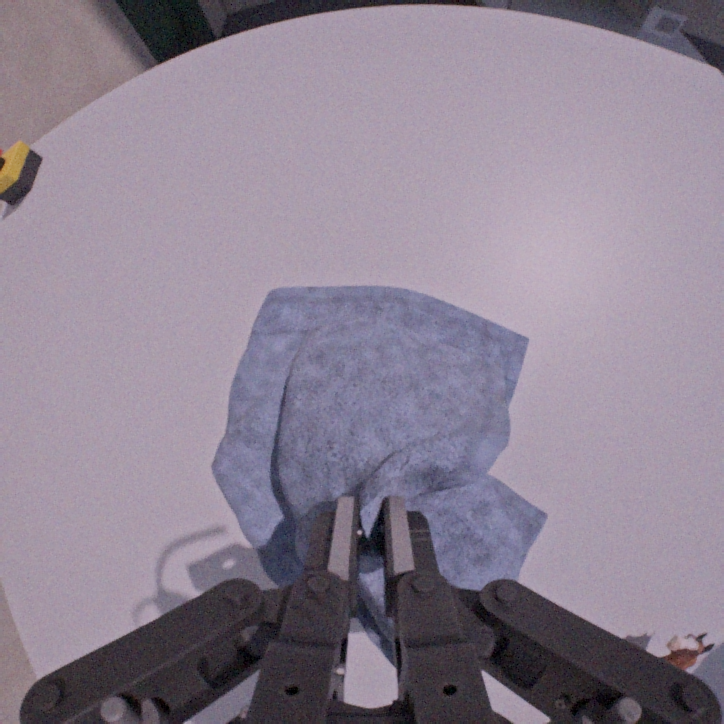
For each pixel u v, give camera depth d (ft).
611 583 0.623
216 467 0.606
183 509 0.718
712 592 0.567
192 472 0.727
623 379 0.684
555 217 0.736
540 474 0.677
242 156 0.812
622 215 0.726
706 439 0.640
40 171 0.935
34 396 0.791
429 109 0.793
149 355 0.765
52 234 0.861
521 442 0.688
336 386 0.492
